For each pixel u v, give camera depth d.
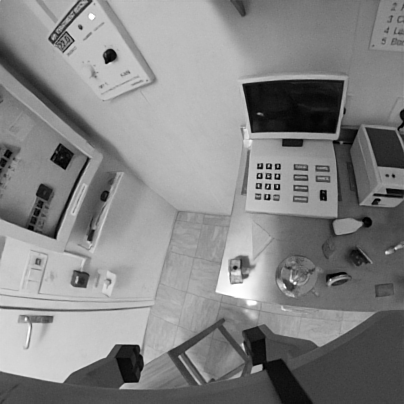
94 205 0.889
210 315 1.204
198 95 0.496
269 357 0.071
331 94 0.290
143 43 0.349
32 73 0.422
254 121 0.420
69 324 0.685
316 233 0.401
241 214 0.498
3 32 0.255
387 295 0.261
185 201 1.434
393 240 0.307
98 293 0.897
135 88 0.500
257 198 0.464
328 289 0.335
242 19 0.264
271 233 0.445
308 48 0.280
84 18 0.249
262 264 0.421
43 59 0.372
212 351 1.070
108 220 0.985
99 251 0.923
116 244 1.046
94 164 0.728
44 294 0.589
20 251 0.512
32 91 0.485
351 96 0.333
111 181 0.902
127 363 0.065
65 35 0.282
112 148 0.892
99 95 0.499
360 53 0.238
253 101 0.374
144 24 0.298
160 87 0.487
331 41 0.245
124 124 0.687
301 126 0.385
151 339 1.248
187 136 0.695
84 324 0.773
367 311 0.273
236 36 0.305
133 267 1.188
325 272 0.354
